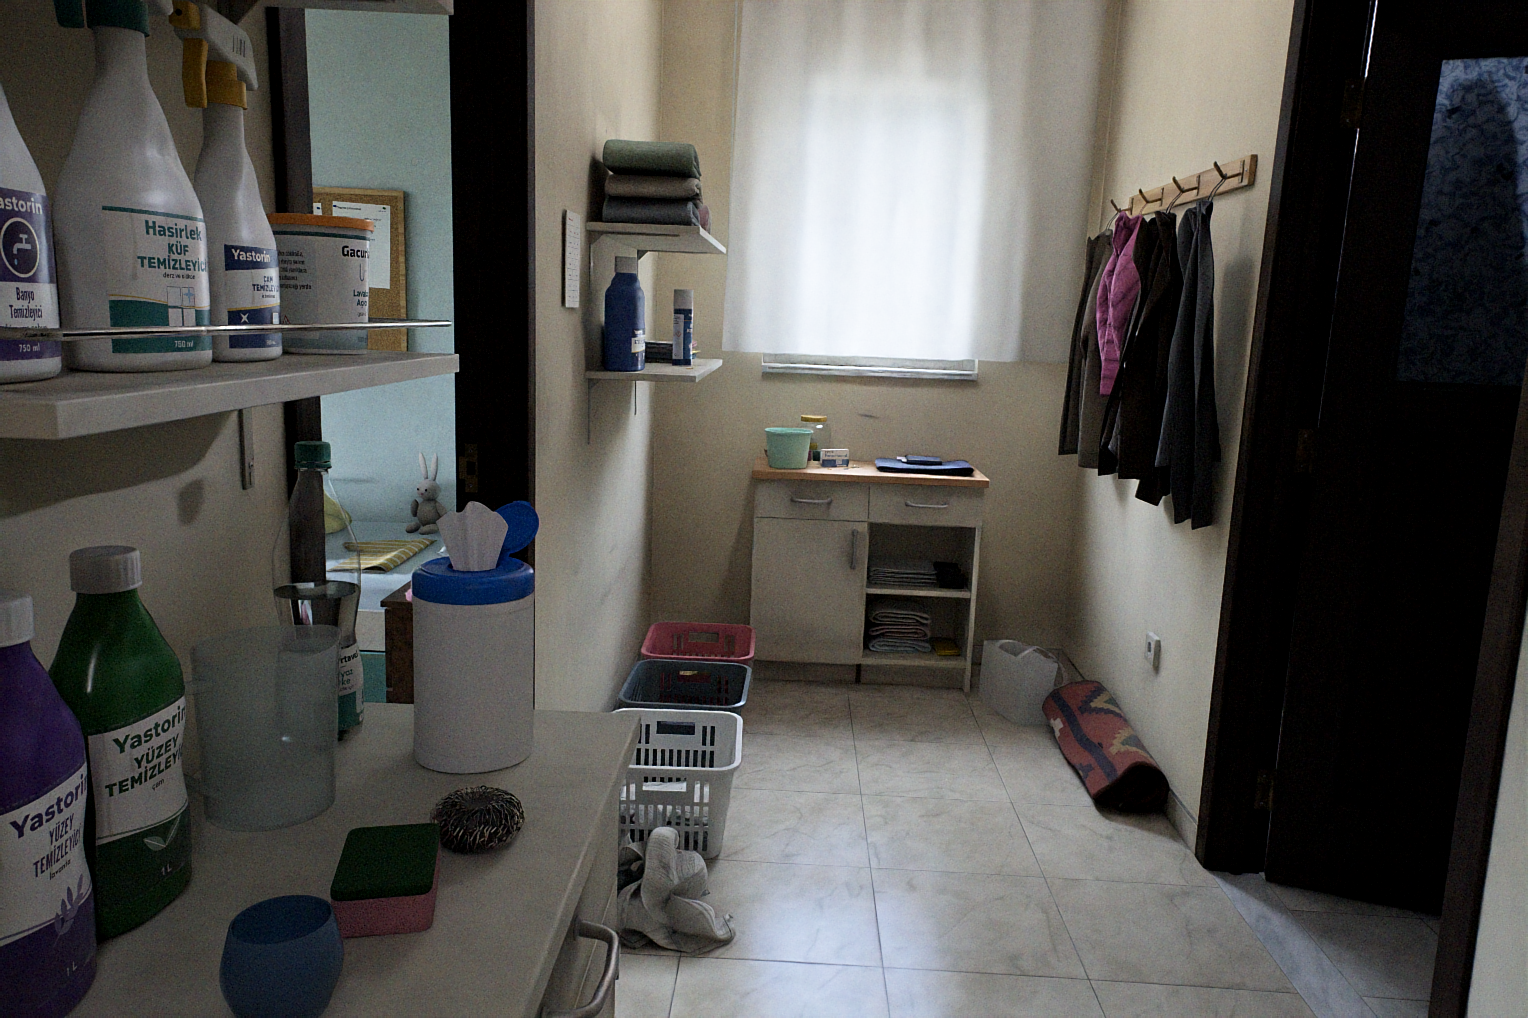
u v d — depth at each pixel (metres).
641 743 3.052
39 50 0.792
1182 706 3.038
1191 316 2.810
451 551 1.031
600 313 3.007
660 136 4.085
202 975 0.718
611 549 3.361
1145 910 2.610
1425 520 2.536
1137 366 3.091
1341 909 2.660
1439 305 2.468
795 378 4.222
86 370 0.705
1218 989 2.317
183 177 0.748
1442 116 2.416
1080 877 2.749
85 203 0.683
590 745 1.103
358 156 4.130
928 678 4.104
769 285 4.026
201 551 1.026
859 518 3.942
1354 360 2.522
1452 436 2.487
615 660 3.538
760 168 4.018
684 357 3.196
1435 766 2.607
